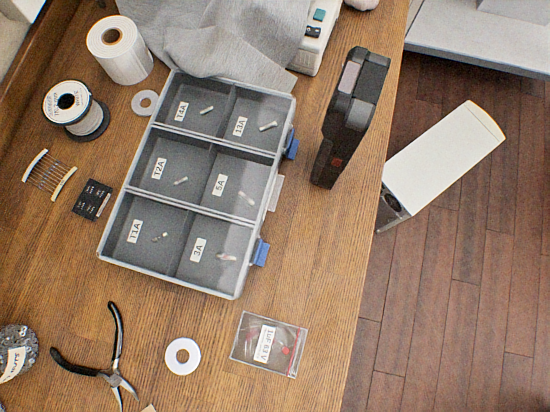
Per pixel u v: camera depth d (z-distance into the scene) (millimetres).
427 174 1015
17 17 406
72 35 500
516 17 1318
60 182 432
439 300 1267
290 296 403
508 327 1241
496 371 1201
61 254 414
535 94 1501
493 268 1298
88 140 451
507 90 1504
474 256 1310
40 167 444
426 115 1467
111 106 468
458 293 1274
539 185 1387
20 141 454
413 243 1323
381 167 446
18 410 367
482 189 1381
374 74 251
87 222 425
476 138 1047
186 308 399
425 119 1462
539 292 1274
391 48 494
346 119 249
